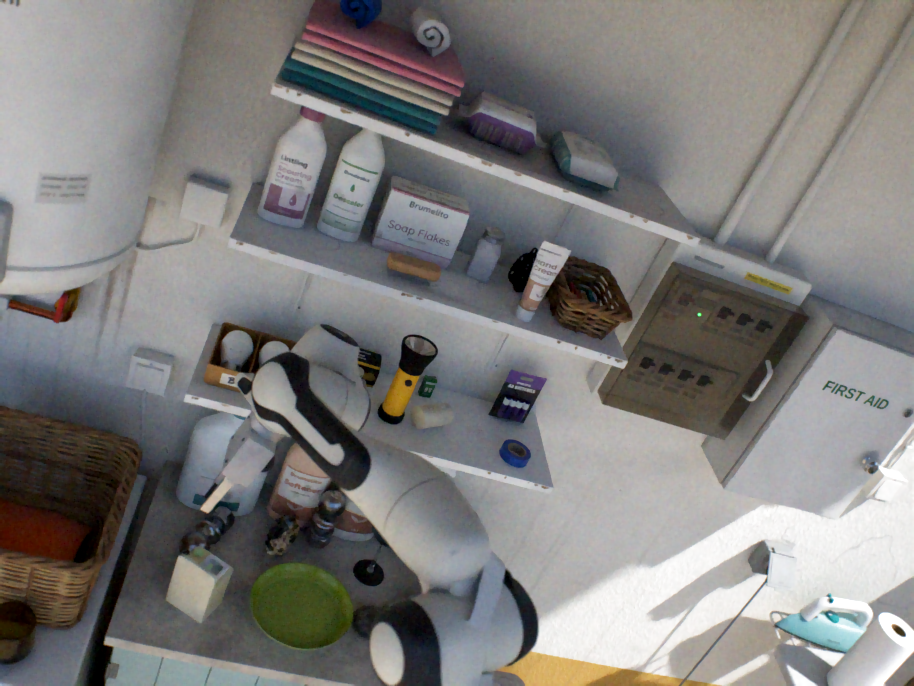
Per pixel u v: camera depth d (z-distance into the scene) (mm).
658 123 1479
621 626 2210
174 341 1635
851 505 2041
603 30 1386
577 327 1466
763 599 2203
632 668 2313
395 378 1533
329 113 1181
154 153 1194
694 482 1952
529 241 1582
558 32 1382
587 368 1752
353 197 1368
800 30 1410
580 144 1356
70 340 1614
